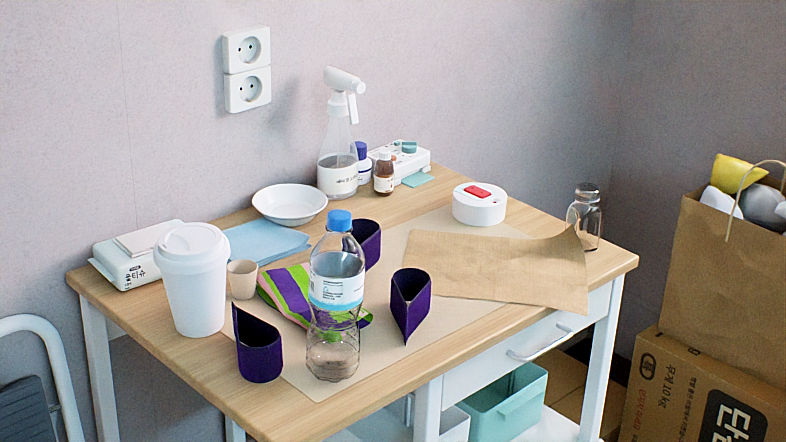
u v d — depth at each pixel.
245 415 1.134
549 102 2.015
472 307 1.338
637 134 2.184
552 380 2.189
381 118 1.707
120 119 1.366
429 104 1.776
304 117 1.589
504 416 1.549
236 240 1.463
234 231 1.477
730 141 2.025
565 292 1.378
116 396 1.535
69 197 1.356
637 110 2.166
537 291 1.376
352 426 1.641
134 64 1.350
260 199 1.545
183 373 1.208
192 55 1.407
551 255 1.461
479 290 1.373
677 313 1.868
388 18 1.635
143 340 1.263
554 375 2.205
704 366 1.818
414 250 1.461
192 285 1.212
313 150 1.628
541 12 1.895
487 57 1.836
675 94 2.086
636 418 1.962
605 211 2.311
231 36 1.423
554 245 1.477
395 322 1.302
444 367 1.237
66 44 1.273
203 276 1.209
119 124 1.368
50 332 1.380
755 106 1.963
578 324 1.453
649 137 2.164
